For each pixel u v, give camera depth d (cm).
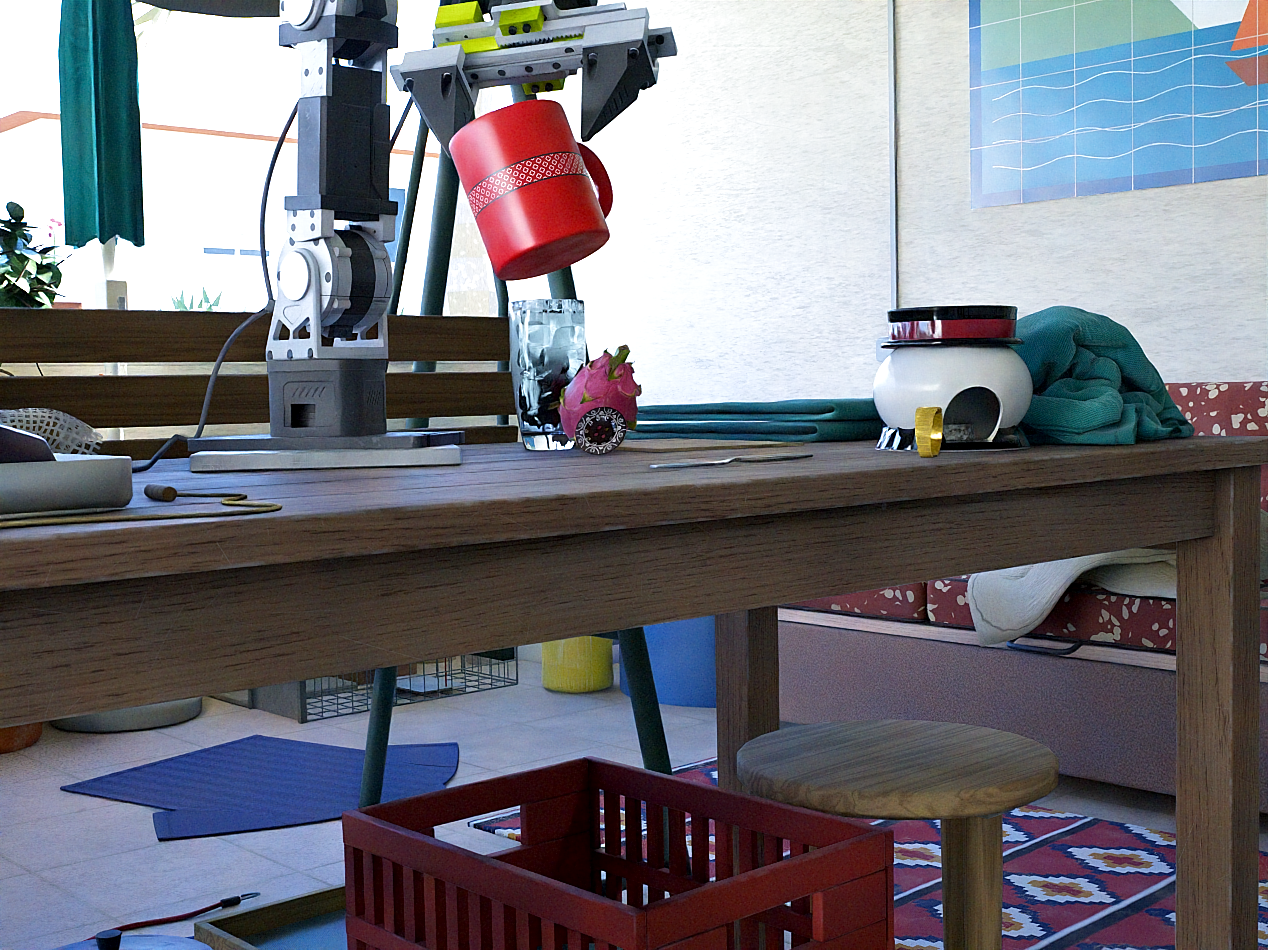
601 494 92.0
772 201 443.0
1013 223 384.4
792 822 140.2
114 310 181.8
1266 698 268.6
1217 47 342.2
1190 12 346.4
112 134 384.7
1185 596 154.1
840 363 427.7
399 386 210.4
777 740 163.0
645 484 97.5
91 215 384.6
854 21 417.6
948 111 396.8
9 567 68.8
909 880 252.5
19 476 80.8
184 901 251.0
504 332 220.6
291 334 132.9
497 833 285.3
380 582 87.2
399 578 88.0
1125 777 289.6
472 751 352.4
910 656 325.4
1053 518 132.4
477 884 127.2
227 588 80.9
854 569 114.9
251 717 394.5
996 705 310.1
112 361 182.7
